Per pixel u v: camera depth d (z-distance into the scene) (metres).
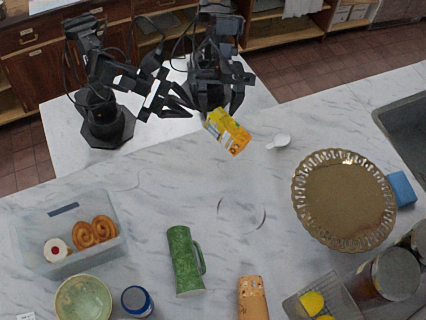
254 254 0.845
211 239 0.860
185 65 1.447
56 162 1.147
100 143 1.193
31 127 2.112
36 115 2.148
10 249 0.792
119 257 0.815
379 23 2.944
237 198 0.927
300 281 0.812
